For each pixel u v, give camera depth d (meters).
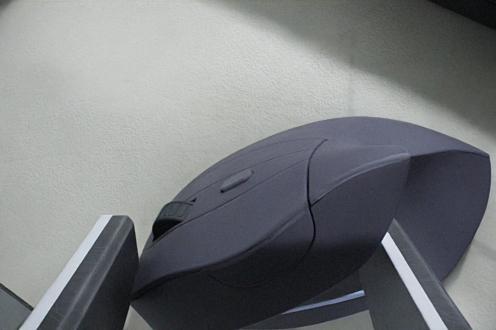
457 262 0.139
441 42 0.157
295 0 0.169
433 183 0.135
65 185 0.175
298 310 0.140
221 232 0.099
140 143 0.172
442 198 0.136
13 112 0.183
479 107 0.152
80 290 0.091
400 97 0.157
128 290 0.118
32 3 0.189
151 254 0.121
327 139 0.115
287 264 0.092
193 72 0.172
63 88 0.181
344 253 0.092
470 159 0.136
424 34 0.158
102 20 0.182
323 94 0.162
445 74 0.155
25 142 0.180
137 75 0.176
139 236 0.167
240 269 0.094
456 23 0.157
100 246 0.108
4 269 0.174
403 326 0.093
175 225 0.119
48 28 0.186
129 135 0.173
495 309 0.143
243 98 0.167
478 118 0.151
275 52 0.167
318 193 0.083
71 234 0.172
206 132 0.168
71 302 0.087
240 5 0.172
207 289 0.101
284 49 0.167
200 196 0.117
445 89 0.155
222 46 0.171
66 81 0.181
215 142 0.166
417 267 0.098
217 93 0.169
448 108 0.154
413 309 0.088
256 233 0.091
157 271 0.110
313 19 0.166
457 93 0.154
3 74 0.186
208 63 0.171
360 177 0.082
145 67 0.176
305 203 0.084
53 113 0.180
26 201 0.177
